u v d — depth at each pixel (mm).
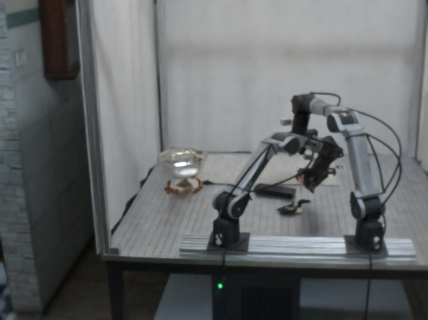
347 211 2218
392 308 2726
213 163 2753
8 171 2888
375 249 1837
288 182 2505
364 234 1832
